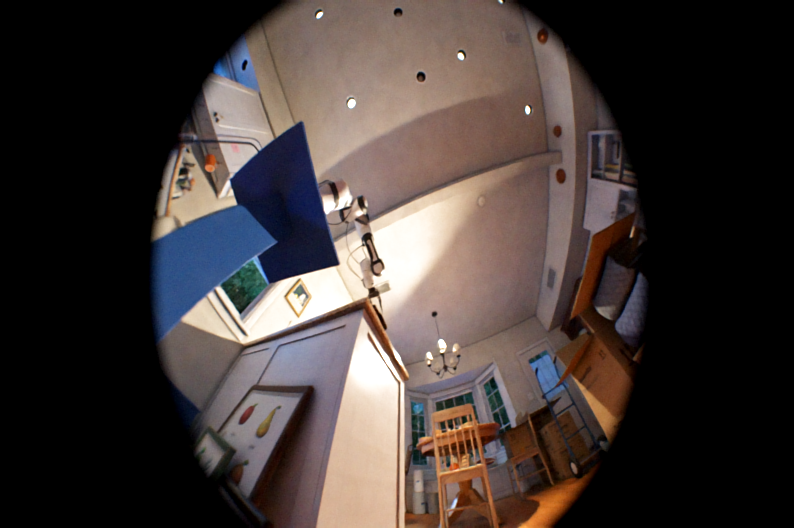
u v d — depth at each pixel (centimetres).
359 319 56.9
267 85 106.3
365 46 120.2
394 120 167.1
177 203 45.9
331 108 156.2
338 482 22.1
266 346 73.0
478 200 207.8
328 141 176.2
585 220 148.2
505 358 286.8
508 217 218.1
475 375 320.2
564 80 82.9
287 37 98.0
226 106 62.6
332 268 253.0
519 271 262.3
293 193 33.1
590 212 135.5
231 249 19.1
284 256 41.0
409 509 158.0
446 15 96.5
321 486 18.8
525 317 319.3
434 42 116.9
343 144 179.4
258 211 25.5
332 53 120.9
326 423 29.5
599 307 51.9
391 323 322.3
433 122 166.8
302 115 155.9
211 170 62.7
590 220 138.9
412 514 140.9
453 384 335.1
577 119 95.4
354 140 177.8
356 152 185.1
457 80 138.7
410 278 273.0
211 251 15.2
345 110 158.9
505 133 162.9
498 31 96.3
